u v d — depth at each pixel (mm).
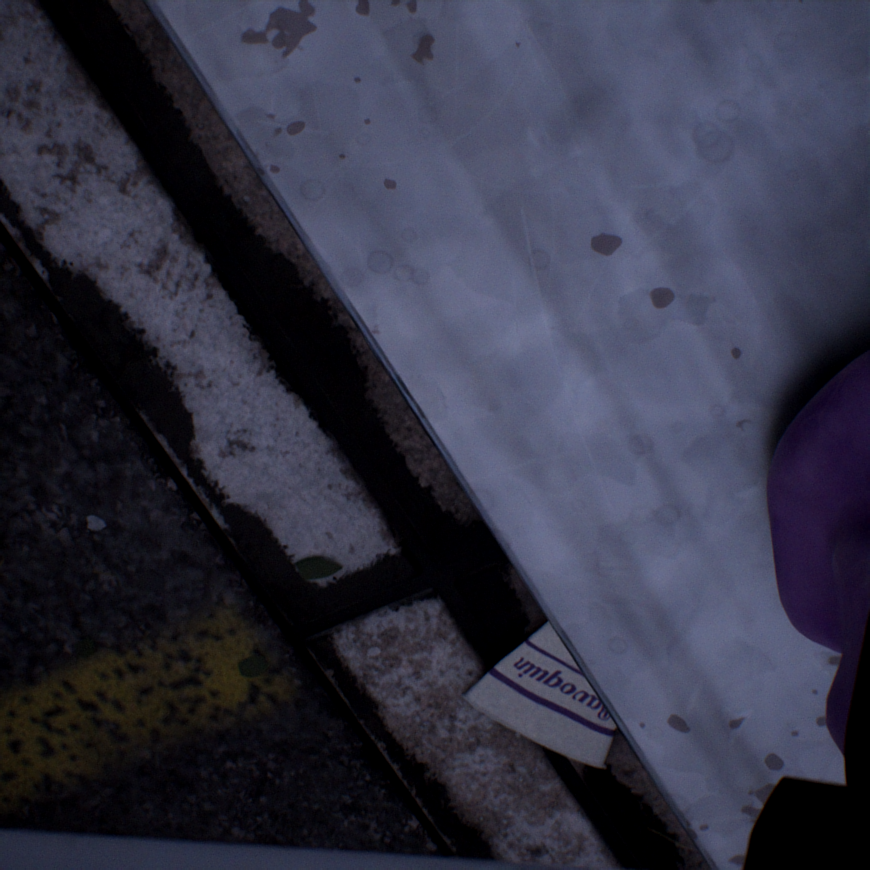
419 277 511
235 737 1623
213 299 1431
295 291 1421
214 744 1629
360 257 510
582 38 476
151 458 1501
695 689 565
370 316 518
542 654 1536
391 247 508
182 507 1519
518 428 530
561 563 549
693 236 498
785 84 476
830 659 555
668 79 479
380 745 1612
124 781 1658
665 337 512
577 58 479
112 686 1610
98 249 1421
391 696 1586
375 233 507
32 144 1387
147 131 1379
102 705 1621
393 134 493
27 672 1613
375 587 1538
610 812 1620
